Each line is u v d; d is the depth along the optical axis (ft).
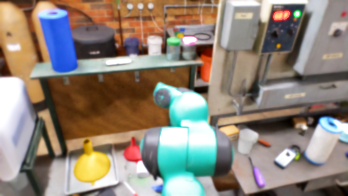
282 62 4.681
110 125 4.674
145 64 3.874
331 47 4.137
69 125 4.443
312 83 4.765
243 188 4.070
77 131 4.559
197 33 10.156
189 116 1.963
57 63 3.459
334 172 4.423
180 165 1.763
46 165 4.526
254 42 4.209
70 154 4.708
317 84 4.754
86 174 4.230
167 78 4.417
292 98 4.793
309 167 4.494
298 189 6.593
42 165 4.522
